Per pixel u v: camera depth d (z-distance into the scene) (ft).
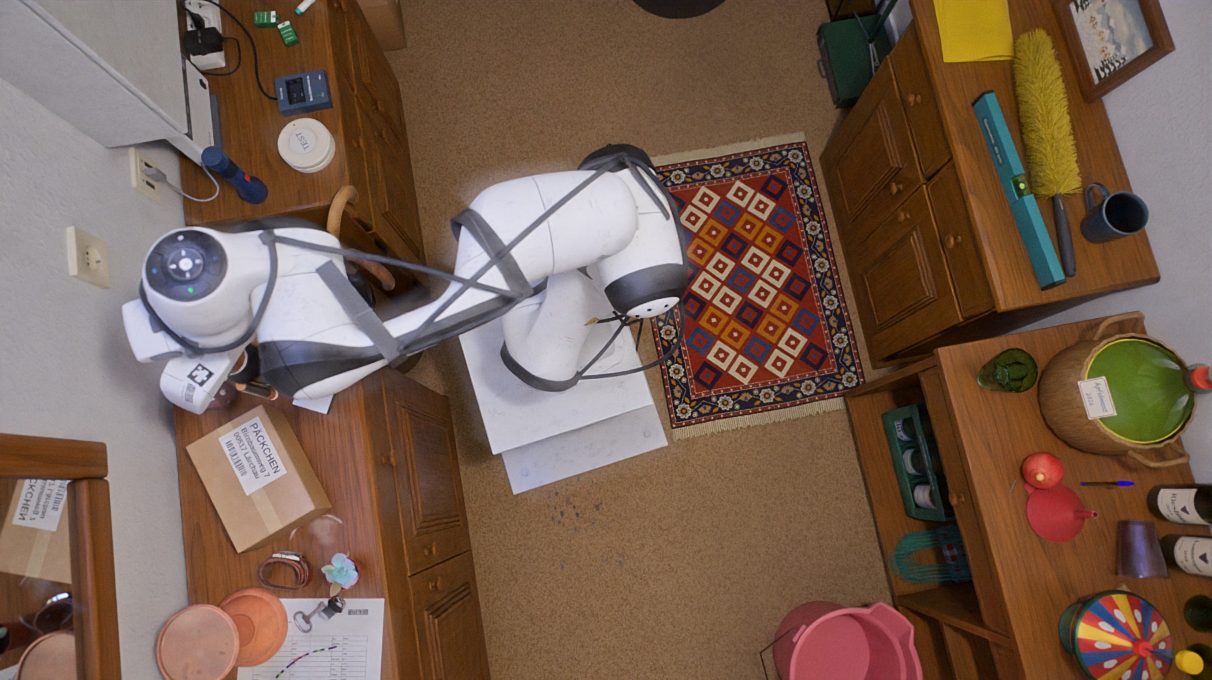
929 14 5.214
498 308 2.578
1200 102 4.413
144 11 4.037
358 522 4.253
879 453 7.041
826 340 7.454
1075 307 5.846
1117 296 5.373
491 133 7.857
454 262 7.600
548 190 2.586
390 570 4.400
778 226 7.668
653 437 7.244
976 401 4.988
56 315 3.615
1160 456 4.927
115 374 3.984
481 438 7.279
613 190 2.649
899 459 6.838
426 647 4.859
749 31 8.083
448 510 6.117
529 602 7.004
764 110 7.917
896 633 6.202
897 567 6.848
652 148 7.833
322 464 4.312
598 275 3.382
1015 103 5.094
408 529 4.944
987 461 4.916
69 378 3.625
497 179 7.764
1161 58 4.588
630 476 7.219
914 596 6.655
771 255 7.611
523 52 8.027
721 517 7.153
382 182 5.997
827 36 7.815
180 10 5.195
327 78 5.090
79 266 3.795
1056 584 4.777
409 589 4.721
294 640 4.136
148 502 4.067
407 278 6.771
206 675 3.596
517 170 7.783
